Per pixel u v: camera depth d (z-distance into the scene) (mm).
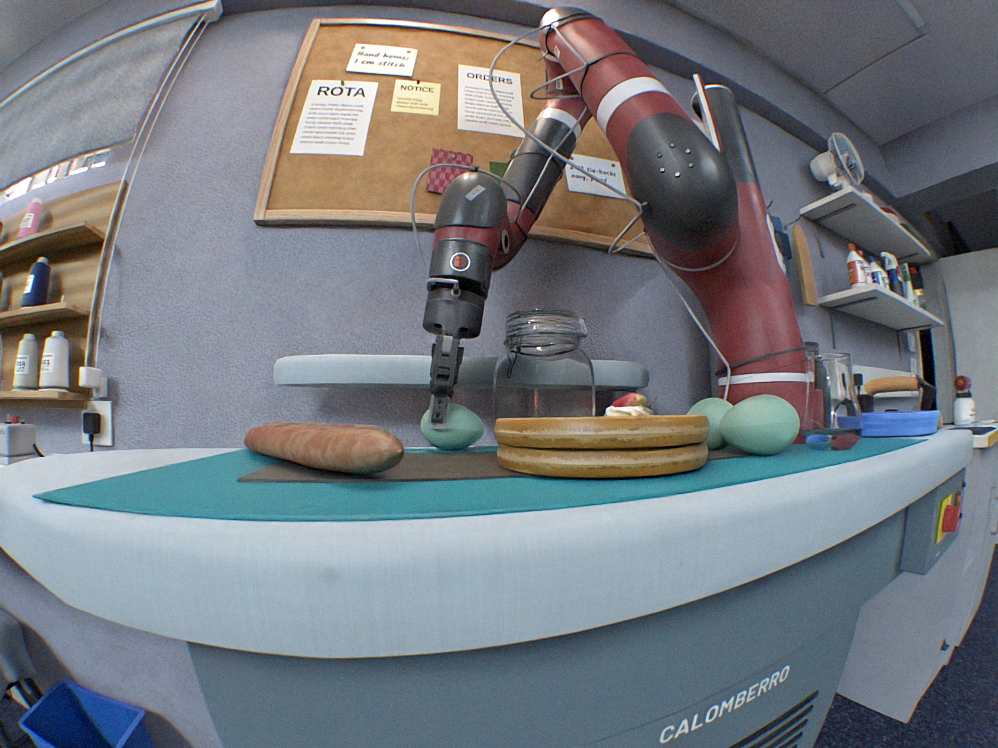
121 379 535
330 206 647
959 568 513
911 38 506
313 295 647
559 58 467
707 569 173
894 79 791
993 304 1224
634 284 823
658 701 232
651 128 373
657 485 222
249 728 158
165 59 498
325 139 645
